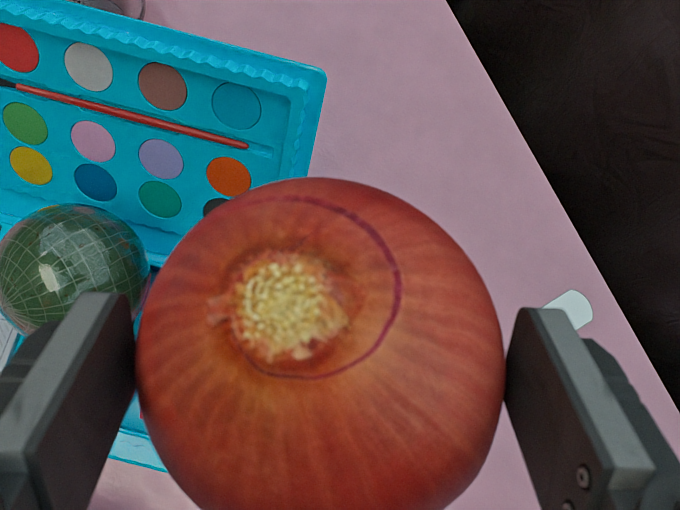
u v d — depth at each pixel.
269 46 0.533
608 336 0.486
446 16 0.556
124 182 0.443
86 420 0.088
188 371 0.084
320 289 0.076
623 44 0.634
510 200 0.512
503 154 0.523
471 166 0.517
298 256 0.078
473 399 0.091
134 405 0.440
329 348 0.076
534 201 0.513
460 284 0.095
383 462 0.084
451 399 0.088
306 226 0.086
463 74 0.541
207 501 0.094
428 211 0.503
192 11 0.536
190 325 0.084
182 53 0.373
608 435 0.078
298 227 0.086
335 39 0.540
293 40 0.536
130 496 0.425
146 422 0.099
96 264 0.365
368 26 0.547
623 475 0.075
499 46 0.902
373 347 0.080
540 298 0.490
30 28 0.372
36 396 0.080
